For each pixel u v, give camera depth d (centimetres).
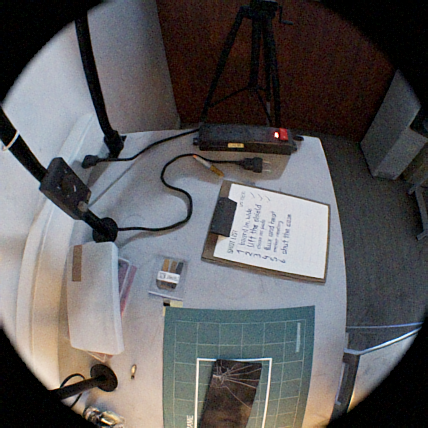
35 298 25.5
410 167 110.5
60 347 28.5
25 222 30.3
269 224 37.3
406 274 96.3
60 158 20.8
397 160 104.7
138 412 23.7
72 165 37.0
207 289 33.7
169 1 66.8
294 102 128.7
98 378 24.1
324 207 38.0
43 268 29.0
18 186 27.7
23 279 25.7
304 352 27.6
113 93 59.3
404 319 83.2
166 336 30.3
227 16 76.7
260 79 116.1
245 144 42.6
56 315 30.8
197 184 42.0
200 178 42.5
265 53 69.6
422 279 91.7
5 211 24.4
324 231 36.1
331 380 24.5
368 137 125.2
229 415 22.8
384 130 102.4
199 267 35.3
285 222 37.3
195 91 129.6
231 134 42.8
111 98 58.8
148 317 32.0
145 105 88.8
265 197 39.5
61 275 34.6
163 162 44.8
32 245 28.4
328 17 62.3
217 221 36.9
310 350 27.6
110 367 27.7
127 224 39.2
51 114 33.7
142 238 37.9
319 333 29.0
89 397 24.1
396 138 90.4
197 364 28.1
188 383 26.6
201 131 43.5
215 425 21.9
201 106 141.9
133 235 38.2
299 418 21.5
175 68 112.2
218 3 68.9
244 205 39.0
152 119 100.5
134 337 30.4
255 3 41.2
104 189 43.0
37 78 25.2
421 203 103.2
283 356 27.8
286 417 22.1
